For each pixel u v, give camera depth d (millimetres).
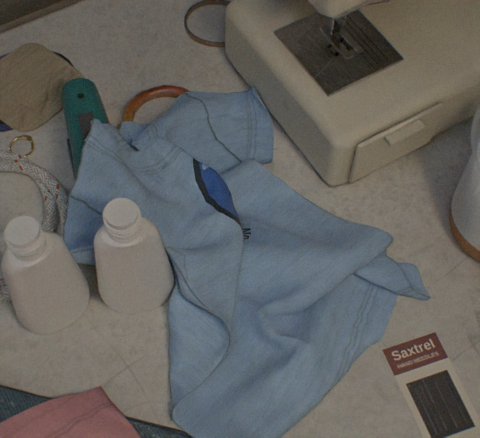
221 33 785
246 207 684
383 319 634
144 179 636
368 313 635
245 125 727
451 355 624
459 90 666
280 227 666
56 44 773
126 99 742
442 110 676
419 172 708
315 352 597
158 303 632
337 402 604
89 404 586
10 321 631
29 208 682
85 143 615
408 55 673
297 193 691
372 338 622
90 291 645
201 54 771
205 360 601
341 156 645
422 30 687
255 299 635
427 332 633
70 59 765
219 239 631
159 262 579
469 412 601
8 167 684
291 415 581
